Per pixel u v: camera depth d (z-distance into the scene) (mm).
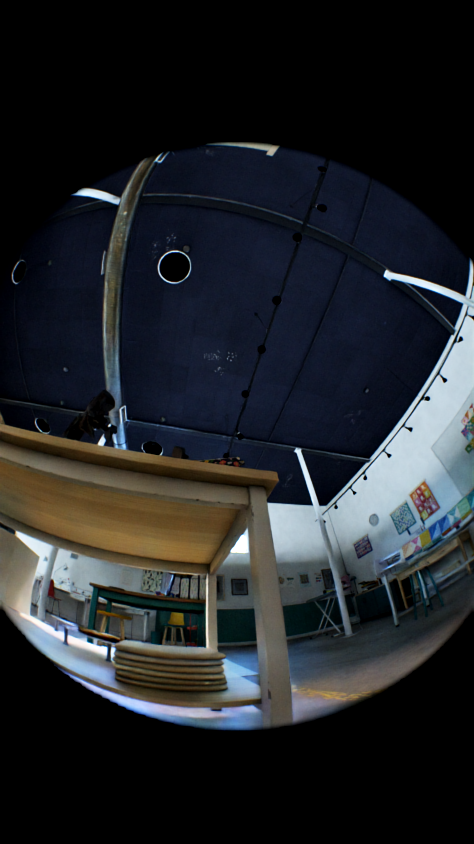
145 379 3927
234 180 1740
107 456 449
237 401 4390
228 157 1342
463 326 2822
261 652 271
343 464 5963
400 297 2918
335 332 3476
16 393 3690
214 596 862
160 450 3985
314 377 4087
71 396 3991
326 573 5529
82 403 4140
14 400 3707
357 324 3356
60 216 1407
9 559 434
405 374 4025
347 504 6451
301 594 4942
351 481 6492
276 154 1239
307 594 4964
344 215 2056
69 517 660
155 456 487
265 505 500
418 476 4115
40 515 673
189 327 3351
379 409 4671
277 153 1212
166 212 2049
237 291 3007
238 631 3940
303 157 1211
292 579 5241
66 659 185
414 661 349
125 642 323
